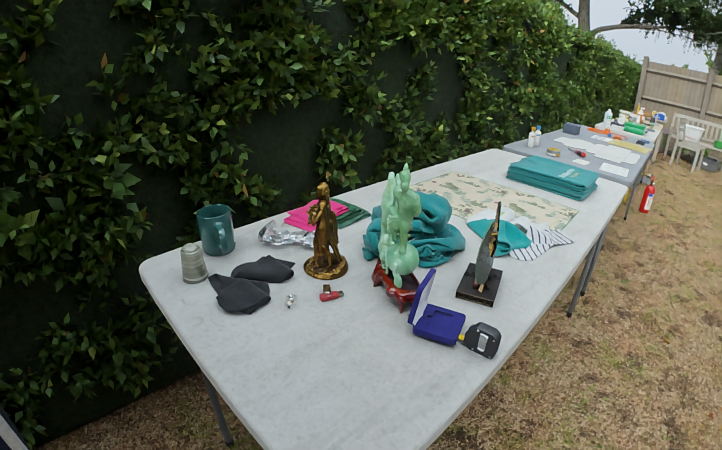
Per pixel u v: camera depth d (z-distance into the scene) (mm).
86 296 990
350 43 1282
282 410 490
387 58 1561
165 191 1085
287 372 556
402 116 1765
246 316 672
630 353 1543
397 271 701
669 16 6645
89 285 955
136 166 993
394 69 1615
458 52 1770
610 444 1118
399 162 1868
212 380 542
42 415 955
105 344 1002
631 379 1397
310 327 654
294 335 633
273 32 1033
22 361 877
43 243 813
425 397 518
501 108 2305
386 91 1629
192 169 1104
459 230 934
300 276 800
